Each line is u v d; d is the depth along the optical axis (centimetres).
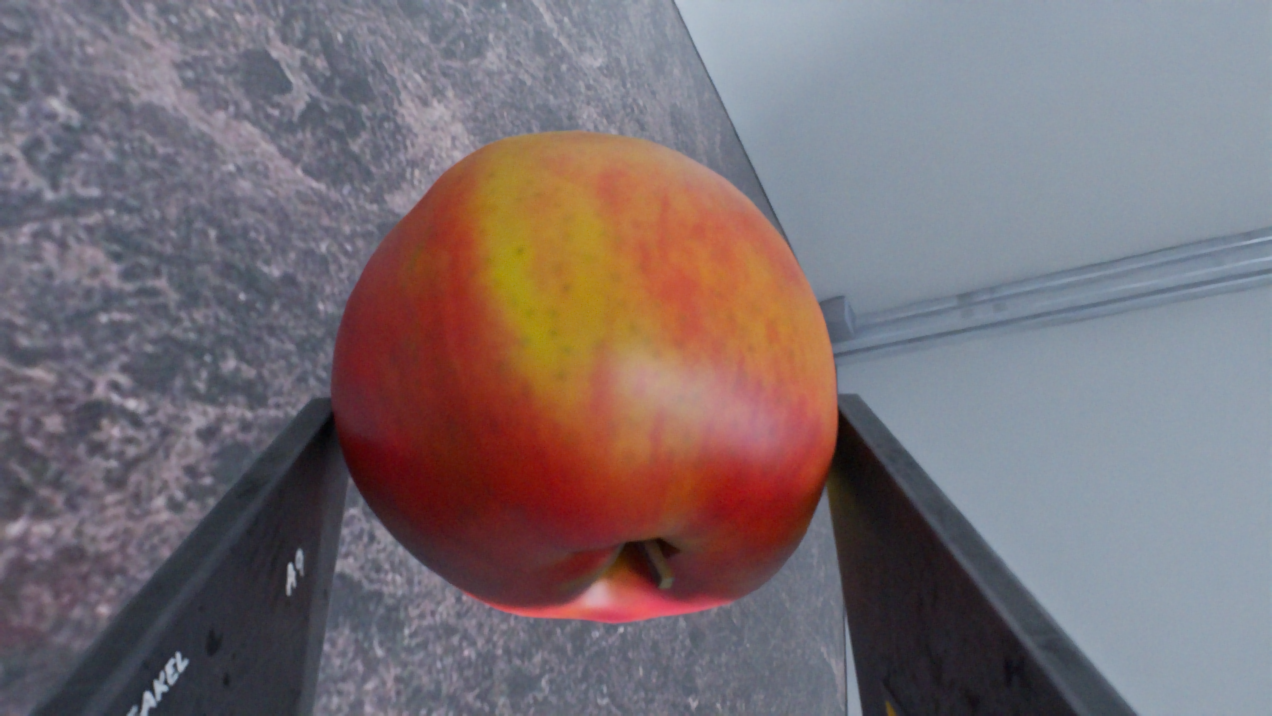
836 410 9.7
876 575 9.0
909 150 52.5
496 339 7.4
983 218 56.1
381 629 17.6
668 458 7.6
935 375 62.1
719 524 8.2
